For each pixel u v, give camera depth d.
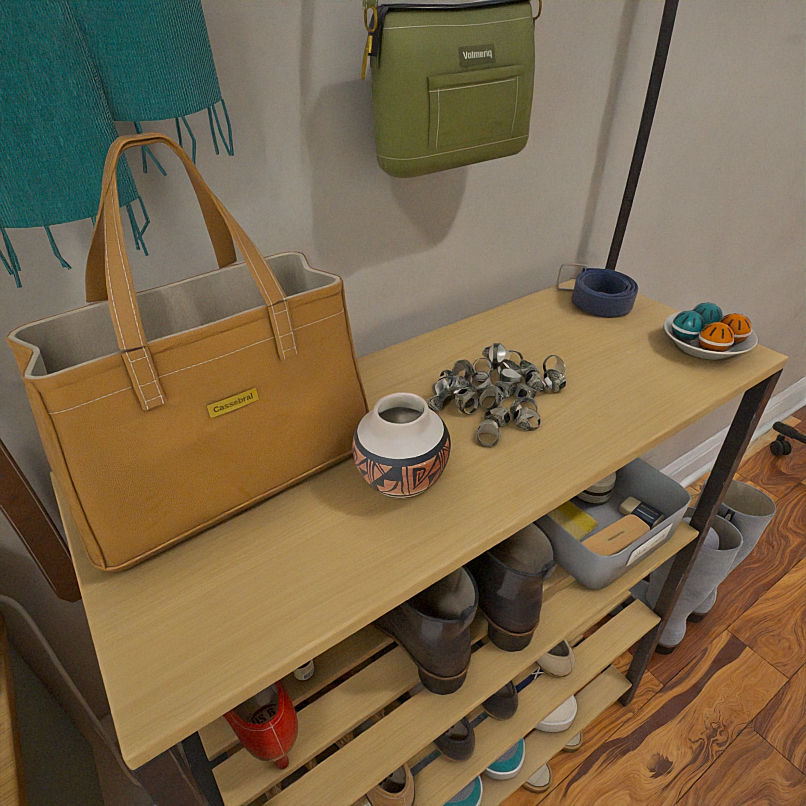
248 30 0.506
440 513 0.513
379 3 0.558
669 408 0.630
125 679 0.396
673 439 1.586
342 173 0.623
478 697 0.695
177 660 0.407
